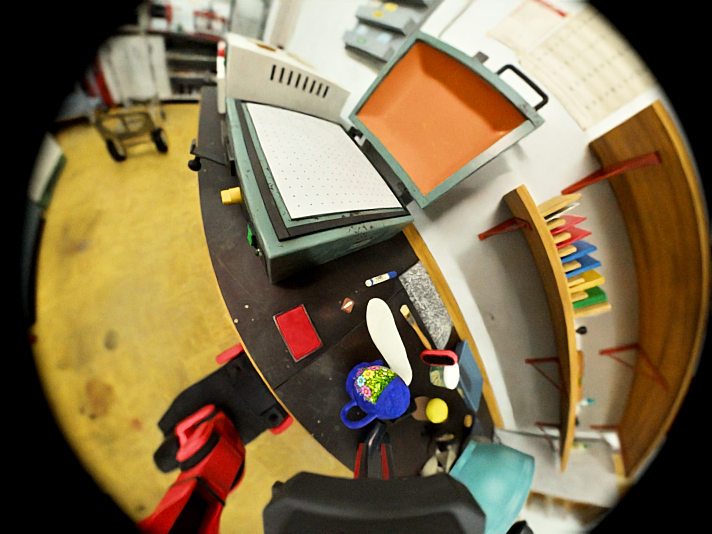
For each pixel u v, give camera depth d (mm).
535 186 273
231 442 237
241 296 223
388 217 337
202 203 219
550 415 322
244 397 503
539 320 358
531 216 193
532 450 309
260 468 420
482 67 159
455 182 323
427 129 360
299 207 202
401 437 266
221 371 505
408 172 407
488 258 450
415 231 592
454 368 388
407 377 347
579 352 200
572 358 167
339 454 187
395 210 384
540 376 368
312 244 201
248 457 426
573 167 178
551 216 192
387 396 188
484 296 500
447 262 573
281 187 196
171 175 670
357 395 216
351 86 504
